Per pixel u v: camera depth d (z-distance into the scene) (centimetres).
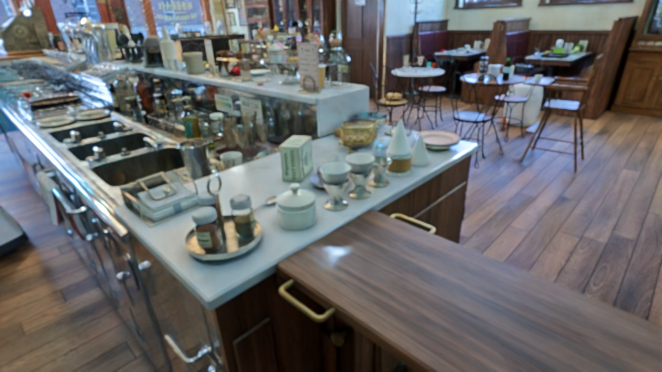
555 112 523.3
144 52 246.2
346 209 91.4
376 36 597.5
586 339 53.5
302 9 664.6
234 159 135.9
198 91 210.5
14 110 259.6
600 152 373.8
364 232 81.7
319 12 654.0
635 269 206.1
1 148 448.4
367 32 608.9
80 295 200.6
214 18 846.8
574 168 327.1
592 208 270.2
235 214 84.7
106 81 256.4
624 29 449.4
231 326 70.0
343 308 60.7
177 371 118.2
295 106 153.3
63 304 194.5
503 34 524.5
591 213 263.7
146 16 754.4
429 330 55.9
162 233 83.7
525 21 579.5
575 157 324.7
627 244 228.0
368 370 121.4
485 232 245.3
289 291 74.7
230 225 82.3
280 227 84.5
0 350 168.1
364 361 117.2
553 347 52.4
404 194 103.6
